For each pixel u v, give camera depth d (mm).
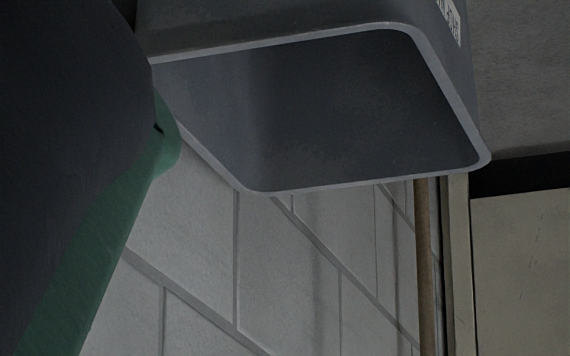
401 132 1598
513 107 2554
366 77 1630
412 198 2531
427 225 2352
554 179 2723
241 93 1625
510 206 2658
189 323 1491
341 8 1284
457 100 1405
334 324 1985
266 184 1627
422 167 1578
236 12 1317
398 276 2370
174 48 1323
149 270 1416
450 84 1372
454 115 1584
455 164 1568
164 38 1330
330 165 1612
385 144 1599
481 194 2758
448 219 2708
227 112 1578
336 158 1612
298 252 1870
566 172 2721
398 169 1586
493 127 2633
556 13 2239
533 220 2635
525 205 2649
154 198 1448
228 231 1638
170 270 1464
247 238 1691
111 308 1322
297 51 1666
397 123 1602
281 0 1307
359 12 1277
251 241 1703
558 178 2722
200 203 1566
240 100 1620
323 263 1970
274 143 1640
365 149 1605
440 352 2597
